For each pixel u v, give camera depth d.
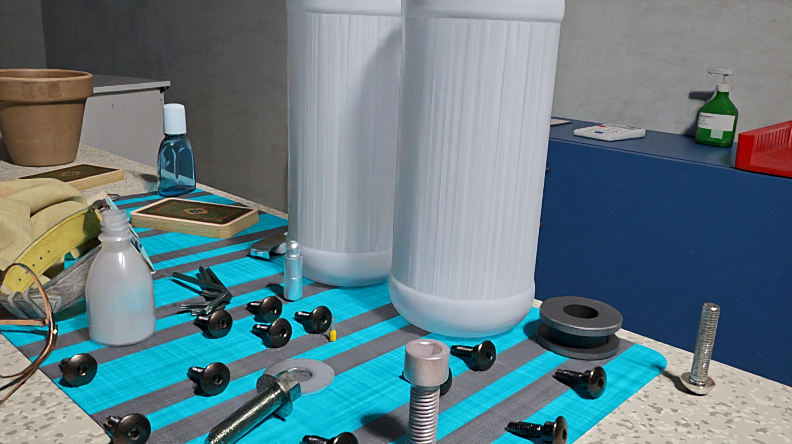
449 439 0.291
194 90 3.134
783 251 1.218
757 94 1.531
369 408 0.311
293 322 0.395
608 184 1.425
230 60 2.898
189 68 3.130
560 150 1.488
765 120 1.529
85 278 0.375
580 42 1.799
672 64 1.647
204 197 0.656
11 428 0.287
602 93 1.782
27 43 4.147
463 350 0.358
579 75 1.817
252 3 2.726
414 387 0.270
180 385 0.323
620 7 1.709
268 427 0.293
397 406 0.314
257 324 0.379
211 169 3.153
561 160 1.491
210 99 3.056
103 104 2.272
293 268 0.417
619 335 0.401
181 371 0.336
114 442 0.267
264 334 0.372
